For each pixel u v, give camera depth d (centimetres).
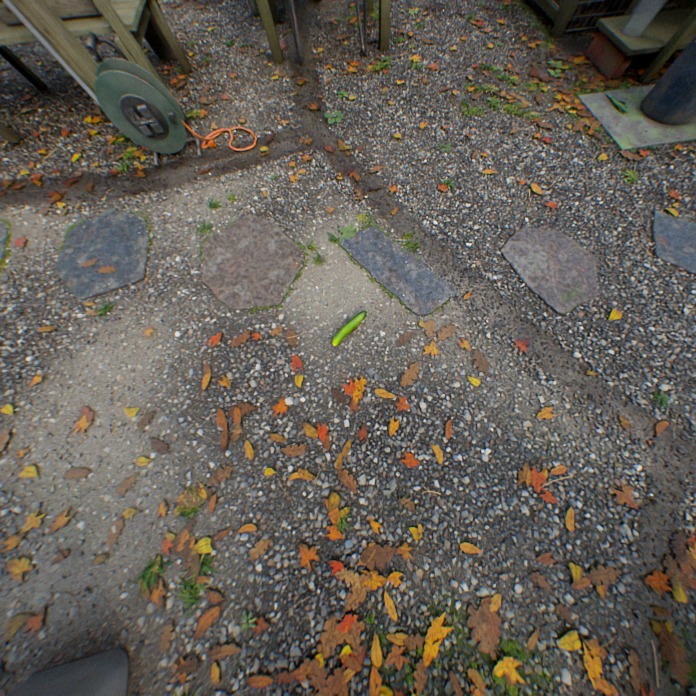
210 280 84.6
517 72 126.6
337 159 106.1
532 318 78.8
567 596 54.6
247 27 148.9
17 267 88.7
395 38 140.1
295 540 59.1
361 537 59.2
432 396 70.5
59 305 82.3
